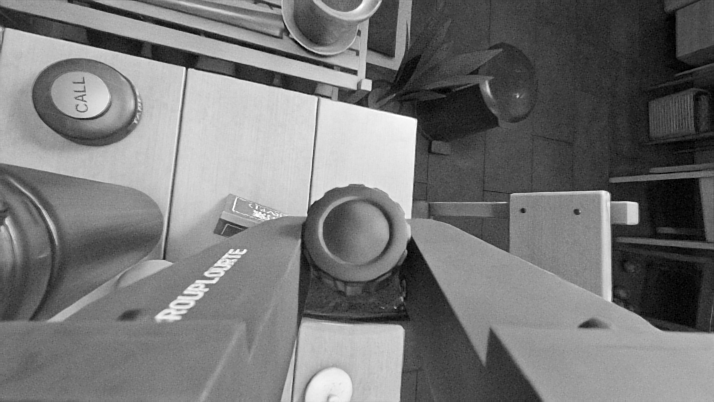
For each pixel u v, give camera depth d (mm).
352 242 86
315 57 632
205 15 553
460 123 1066
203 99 321
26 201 101
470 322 53
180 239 308
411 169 414
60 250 111
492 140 1410
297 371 346
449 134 1164
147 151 300
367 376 377
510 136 1454
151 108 303
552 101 1576
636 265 1684
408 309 97
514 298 61
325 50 627
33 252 94
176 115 311
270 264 73
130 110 279
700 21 1805
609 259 420
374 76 1193
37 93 254
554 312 57
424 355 76
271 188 343
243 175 333
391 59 1221
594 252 429
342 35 596
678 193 1972
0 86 262
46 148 272
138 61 301
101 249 145
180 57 663
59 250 111
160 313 54
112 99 272
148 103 302
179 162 310
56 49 277
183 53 664
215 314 54
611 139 1751
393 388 390
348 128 381
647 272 1830
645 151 1876
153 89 304
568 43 1644
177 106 312
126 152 294
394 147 405
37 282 96
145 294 60
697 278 1851
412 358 694
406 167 411
